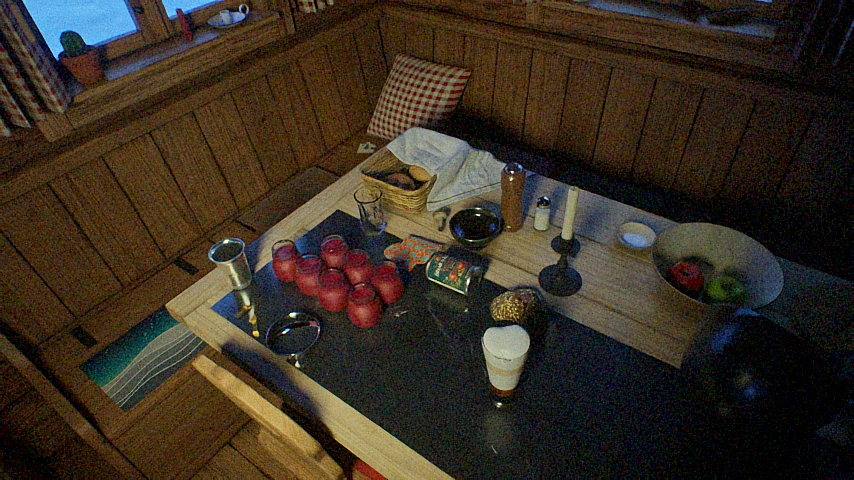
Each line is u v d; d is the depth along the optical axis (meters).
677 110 1.623
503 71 1.918
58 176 1.333
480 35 1.880
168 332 1.436
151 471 1.406
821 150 1.449
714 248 1.092
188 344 1.402
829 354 0.892
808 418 0.686
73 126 1.353
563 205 1.298
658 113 1.662
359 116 2.167
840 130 1.401
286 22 1.771
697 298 1.044
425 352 0.987
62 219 1.383
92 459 1.653
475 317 1.044
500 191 1.353
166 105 1.501
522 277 1.123
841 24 1.218
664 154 1.716
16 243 1.315
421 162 1.364
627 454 0.825
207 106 1.621
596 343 0.984
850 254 1.536
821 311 0.995
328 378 0.954
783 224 1.604
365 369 0.965
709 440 0.836
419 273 1.142
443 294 1.094
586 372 0.939
